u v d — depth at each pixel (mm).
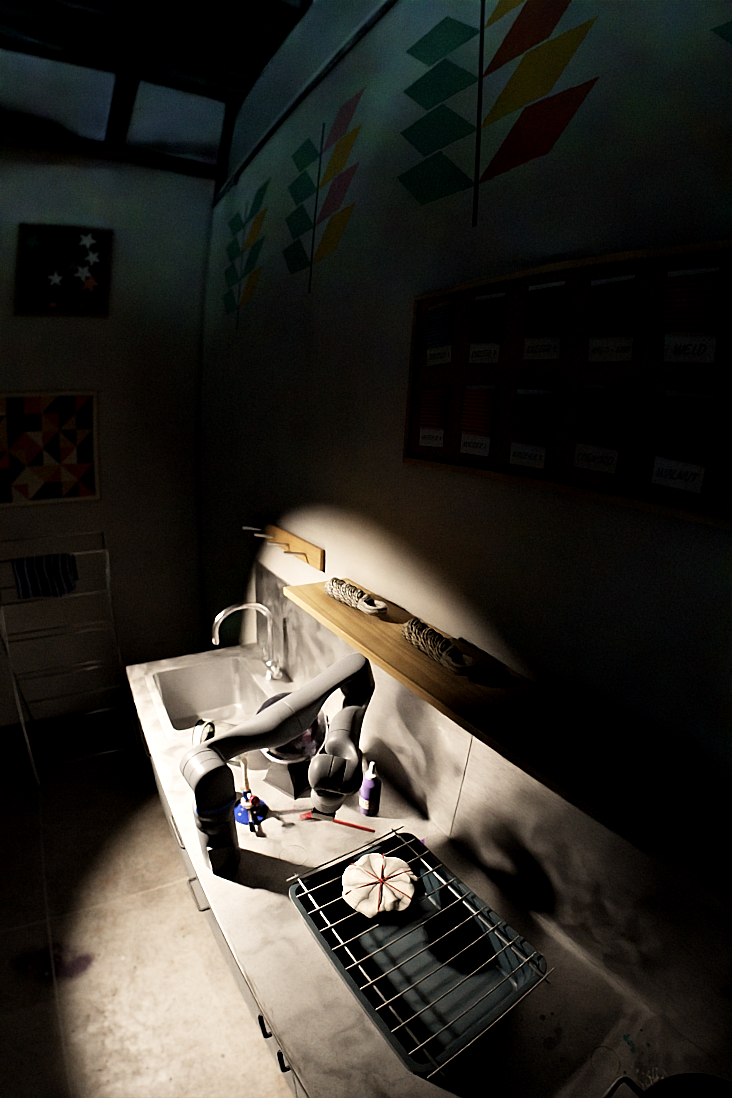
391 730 1230
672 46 397
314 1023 603
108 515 2390
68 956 1217
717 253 444
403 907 735
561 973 695
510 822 889
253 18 1342
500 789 908
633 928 640
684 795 515
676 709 596
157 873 1680
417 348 955
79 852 1689
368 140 996
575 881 751
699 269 468
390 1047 564
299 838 1040
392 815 1140
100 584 2461
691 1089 346
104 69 1556
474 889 913
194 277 2259
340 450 1290
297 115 1293
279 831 1055
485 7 610
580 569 721
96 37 1319
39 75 1395
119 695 2690
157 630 2743
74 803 1962
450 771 1040
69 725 2525
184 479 2596
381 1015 623
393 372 1055
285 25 1408
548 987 669
